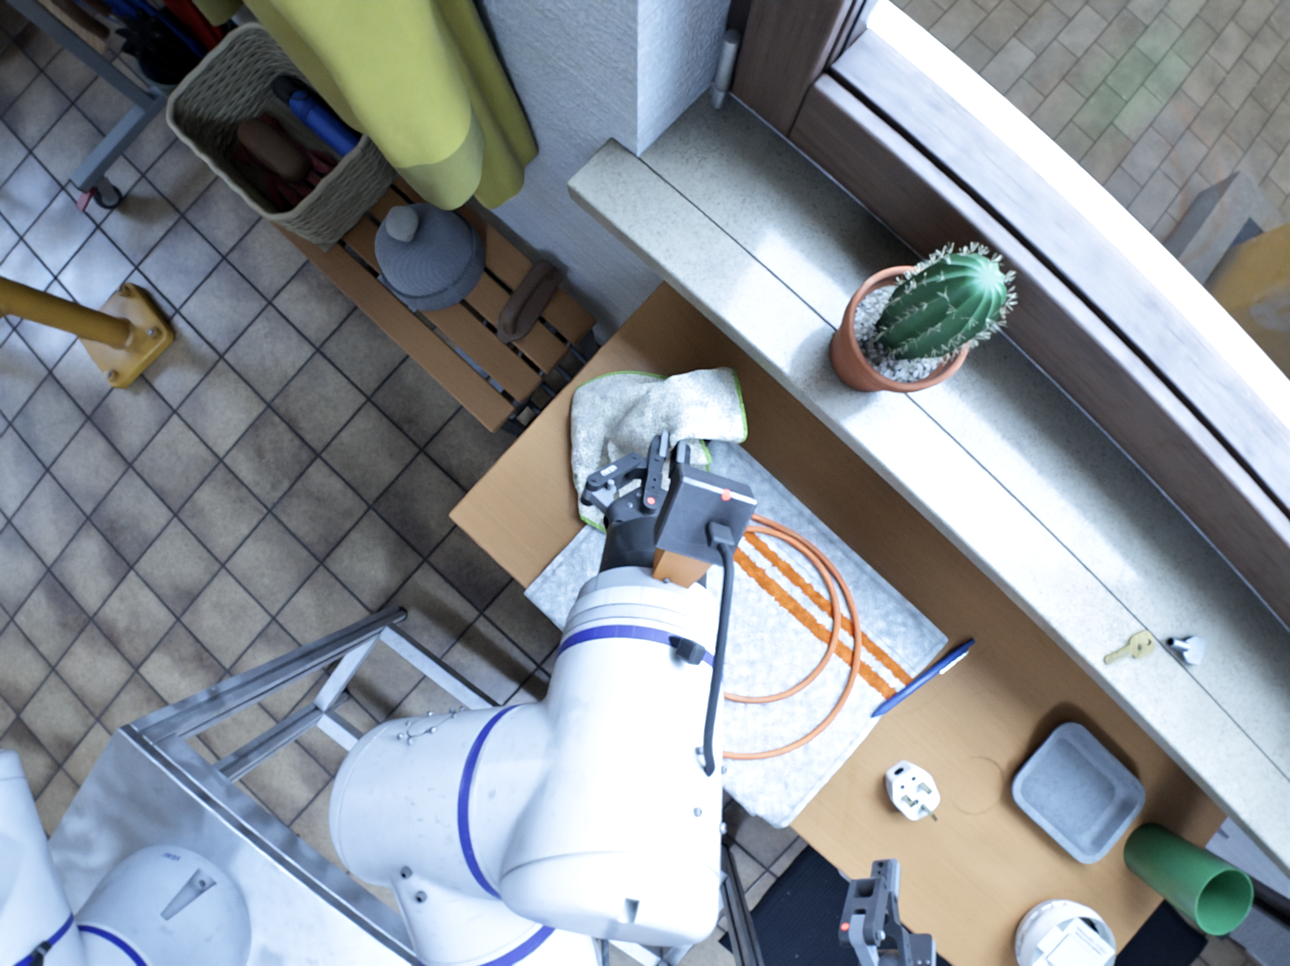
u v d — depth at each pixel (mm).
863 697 552
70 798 1349
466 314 957
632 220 446
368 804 283
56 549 1381
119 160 1433
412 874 266
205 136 908
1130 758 552
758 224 446
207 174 1429
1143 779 551
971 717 555
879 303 380
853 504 566
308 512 1385
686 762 238
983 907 545
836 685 552
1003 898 546
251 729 1359
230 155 964
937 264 299
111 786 573
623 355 573
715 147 449
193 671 1366
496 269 960
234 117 940
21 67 1451
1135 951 1319
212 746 1357
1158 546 433
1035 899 545
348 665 1231
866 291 381
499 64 461
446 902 264
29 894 387
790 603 556
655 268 460
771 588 557
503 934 267
